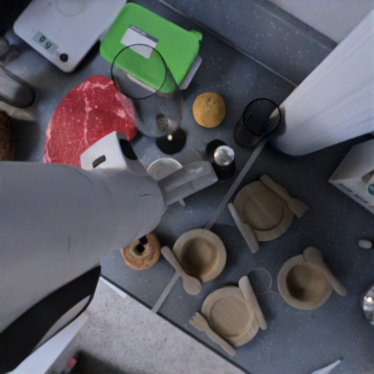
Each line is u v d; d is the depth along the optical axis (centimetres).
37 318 11.5
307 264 38.0
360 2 25.4
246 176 40.4
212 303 38.9
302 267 39.2
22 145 41.2
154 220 20.4
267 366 39.8
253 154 40.4
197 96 40.8
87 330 131.4
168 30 33.6
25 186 9.2
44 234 9.1
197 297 40.2
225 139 40.6
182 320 40.2
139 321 130.9
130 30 33.6
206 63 40.8
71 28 39.5
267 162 40.4
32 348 12.2
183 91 40.8
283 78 40.4
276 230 38.9
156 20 33.6
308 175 40.2
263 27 33.4
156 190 20.9
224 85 40.7
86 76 41.2
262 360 39.9
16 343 11.5
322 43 30.5
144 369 130.4
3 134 37.8
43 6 39.7
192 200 40.5
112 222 13.5
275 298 40.0
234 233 40.3
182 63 33.5
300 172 40.2
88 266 13.2
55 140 39.4
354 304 39.7
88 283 14.7
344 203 40.0
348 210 40.0
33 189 9.4
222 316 39.6
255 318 38.7
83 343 131.3
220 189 40.4
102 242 12.9
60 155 39.2
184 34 33.5
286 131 32.3
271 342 39.9
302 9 29.8
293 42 32.8
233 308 39.6
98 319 131.3
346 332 39.7
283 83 40.5
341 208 40.0
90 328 131.3
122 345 130.9
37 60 41.4
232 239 40.3
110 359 130.9
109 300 131.4
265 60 39.4
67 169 12.5
